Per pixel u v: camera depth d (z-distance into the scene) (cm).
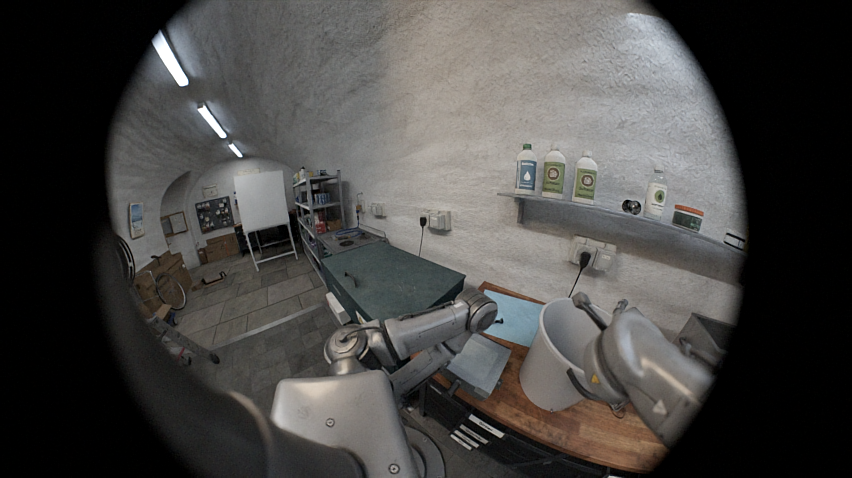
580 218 52.1
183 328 72.8
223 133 128.4
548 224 63.0
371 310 59.2
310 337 128.0
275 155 301.3
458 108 66.6
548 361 24.2
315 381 14.8
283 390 12.2
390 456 7.9
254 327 121.5
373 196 158.9
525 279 75.7
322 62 64.8
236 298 155.5
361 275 83.7
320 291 202.6
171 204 137.8
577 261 49.8
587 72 23.0
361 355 22.8
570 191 52.3
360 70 68.3
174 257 110.9
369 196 164.4
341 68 69.5
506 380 35.7
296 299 180.1
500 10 22.1
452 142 82.0
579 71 24.7
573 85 29.9
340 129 132.1
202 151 137.8
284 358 99.2
